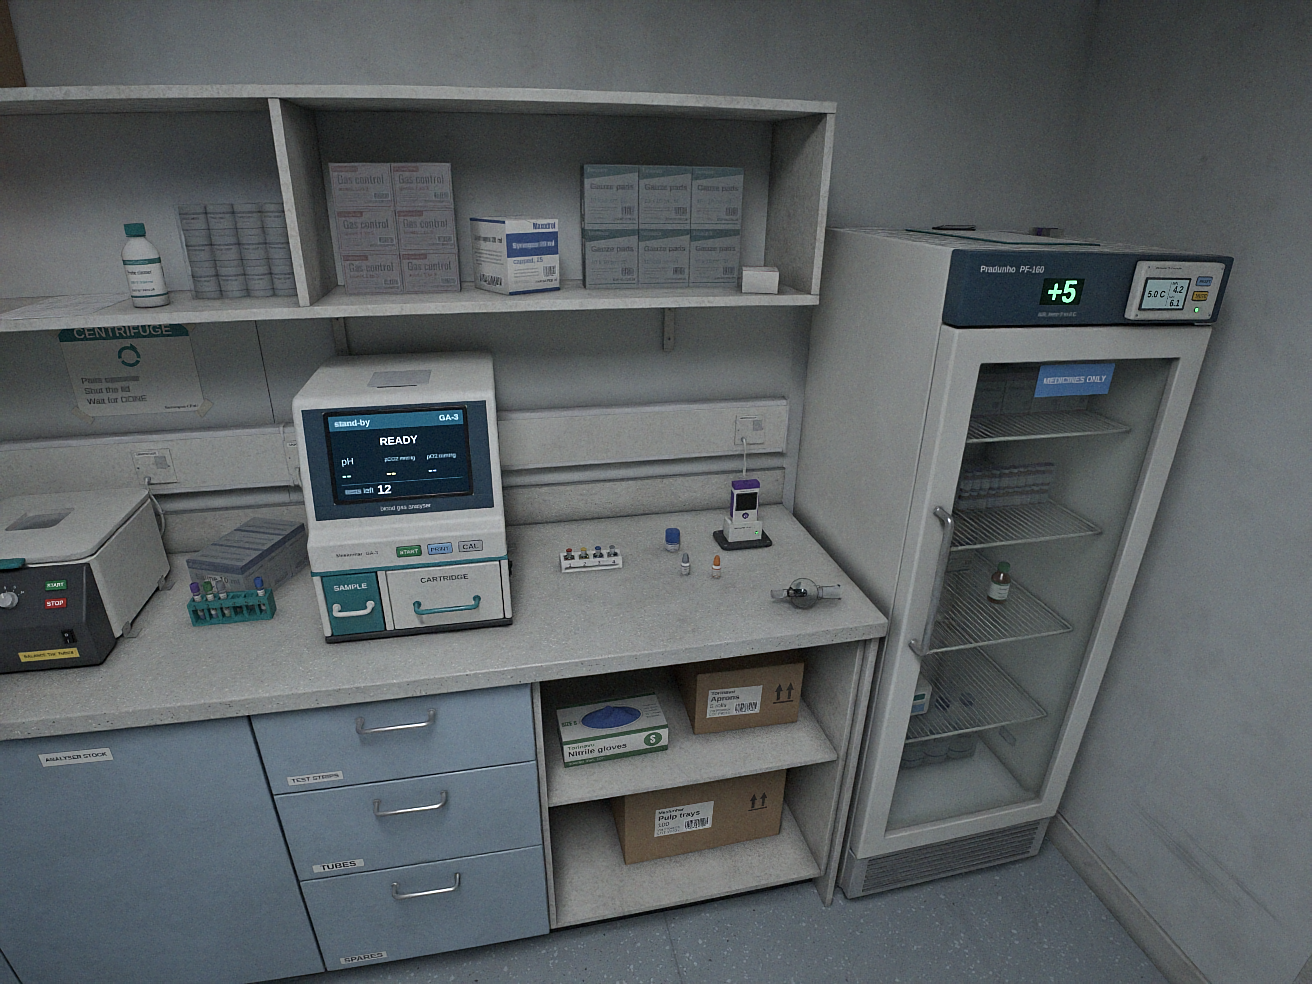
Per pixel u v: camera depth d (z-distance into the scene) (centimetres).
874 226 174.1
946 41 160.3
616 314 168.4
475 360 149.9
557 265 145.5
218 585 138.1
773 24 151.3
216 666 128.0
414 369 142.5
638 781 157.6
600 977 165.7
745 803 182.5
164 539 164.3
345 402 124.9
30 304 131.6
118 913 135.4
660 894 173.7
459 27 139.2
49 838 125.3
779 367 182.8
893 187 171.3
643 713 167.6
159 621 140.3
